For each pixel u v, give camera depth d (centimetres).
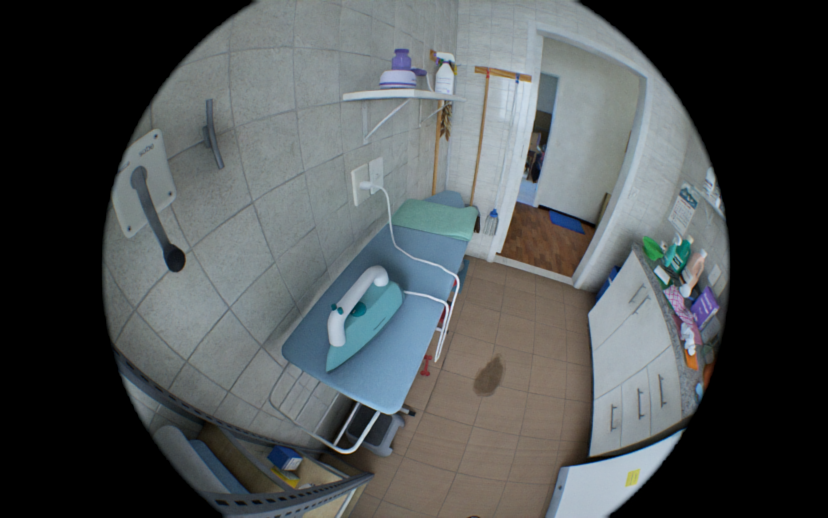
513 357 139.8
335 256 68.4
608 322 116.0
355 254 79.9
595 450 68.4
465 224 88.8
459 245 83.1
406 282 68.6
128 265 12.1
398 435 102.4
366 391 43.9
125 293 11.6
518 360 137.9
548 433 96.7
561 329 155.0
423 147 110.1
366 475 70.7
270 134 32.2
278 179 38.9
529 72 96.8
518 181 169.9
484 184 168.4
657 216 108.9
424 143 109.6
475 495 73.7
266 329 46.0
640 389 60.8
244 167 30.0
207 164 22.5
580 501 40.6
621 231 136.1
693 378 29.1
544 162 268.4
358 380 45.7
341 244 69.7
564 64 159.3
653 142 78.9
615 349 97.6
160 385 16.7
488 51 97.3
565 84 179.3
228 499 7.7
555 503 54.8
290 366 57.1
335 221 63.2
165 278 19.7
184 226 21.9
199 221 24.6
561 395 114.8
